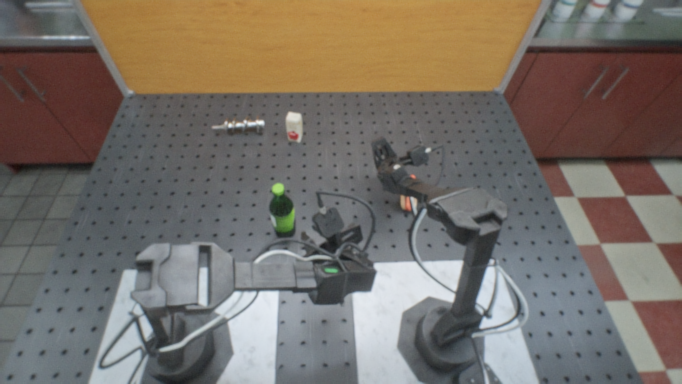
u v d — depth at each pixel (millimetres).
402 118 1312
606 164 2191
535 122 1811
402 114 1325
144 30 1152
